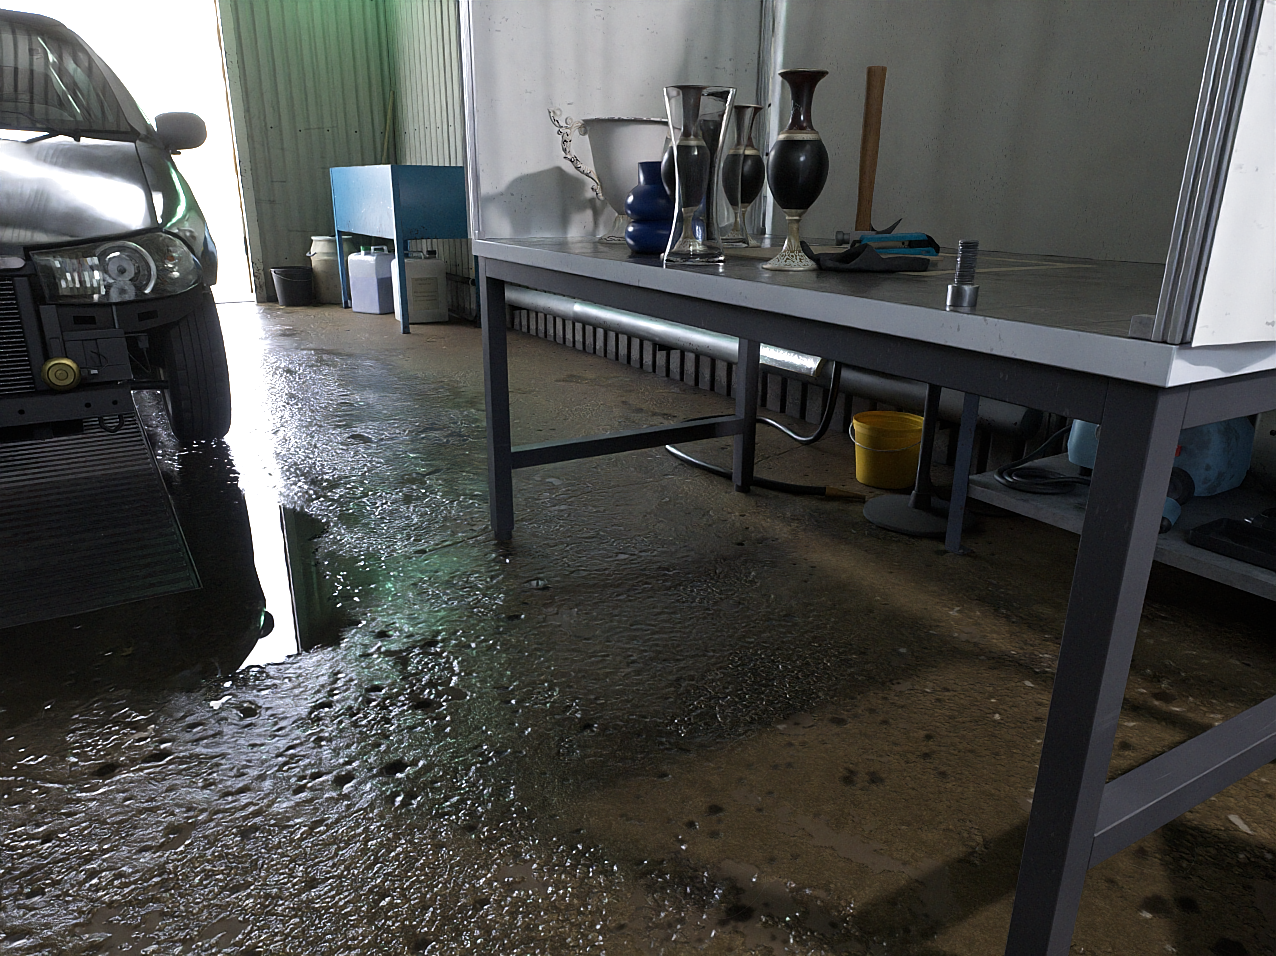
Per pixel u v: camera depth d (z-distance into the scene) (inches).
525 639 66.72
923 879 43.78
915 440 99.10
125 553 81.19
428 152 242.79
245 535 85.69
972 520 89.93
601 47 79.61
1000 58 65.70
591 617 70.24
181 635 66.56
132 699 58.43
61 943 39.60
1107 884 43.60
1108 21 59.04
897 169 75.59
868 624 69.54
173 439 118.15
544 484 101.52
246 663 62.77
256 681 60.67
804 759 52.93
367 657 64.02
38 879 43.23
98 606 71.32
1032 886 35.10
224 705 57.93
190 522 89.22
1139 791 36.87
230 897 42.19
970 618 70.70
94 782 50.28
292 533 86.31
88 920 40.90
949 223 72.35
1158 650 66.06
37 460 108.27
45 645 65.27
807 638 67.25
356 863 44.43
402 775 51.13
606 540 85.80
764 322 44.41
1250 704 59.18
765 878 43.75
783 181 48.68
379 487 99.98
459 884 43.18
